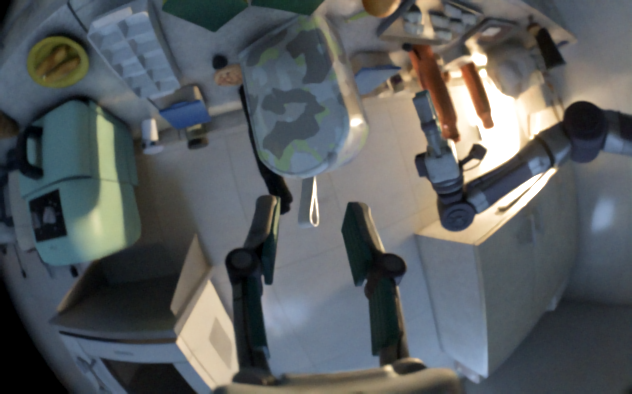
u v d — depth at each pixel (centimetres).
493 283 57.2
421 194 89.9
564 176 88.2
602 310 62.4
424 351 78.4
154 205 55.1
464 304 63.7
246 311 6.3
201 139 57.0
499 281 58.4
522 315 62.5
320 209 75.0
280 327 62.1
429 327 81.4
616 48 55.8
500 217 67.1
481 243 57.0
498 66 70.3
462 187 38.8
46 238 11.7
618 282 59.6
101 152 28.6
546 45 59.1
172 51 30.0
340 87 33.6
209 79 44.6
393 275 9.1
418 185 90.1
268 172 52.0
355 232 11.6
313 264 70.7
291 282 67.0
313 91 33.7
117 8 14.7
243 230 65.0
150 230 52.9
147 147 46.0
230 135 68.4
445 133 59.3
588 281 84.2
